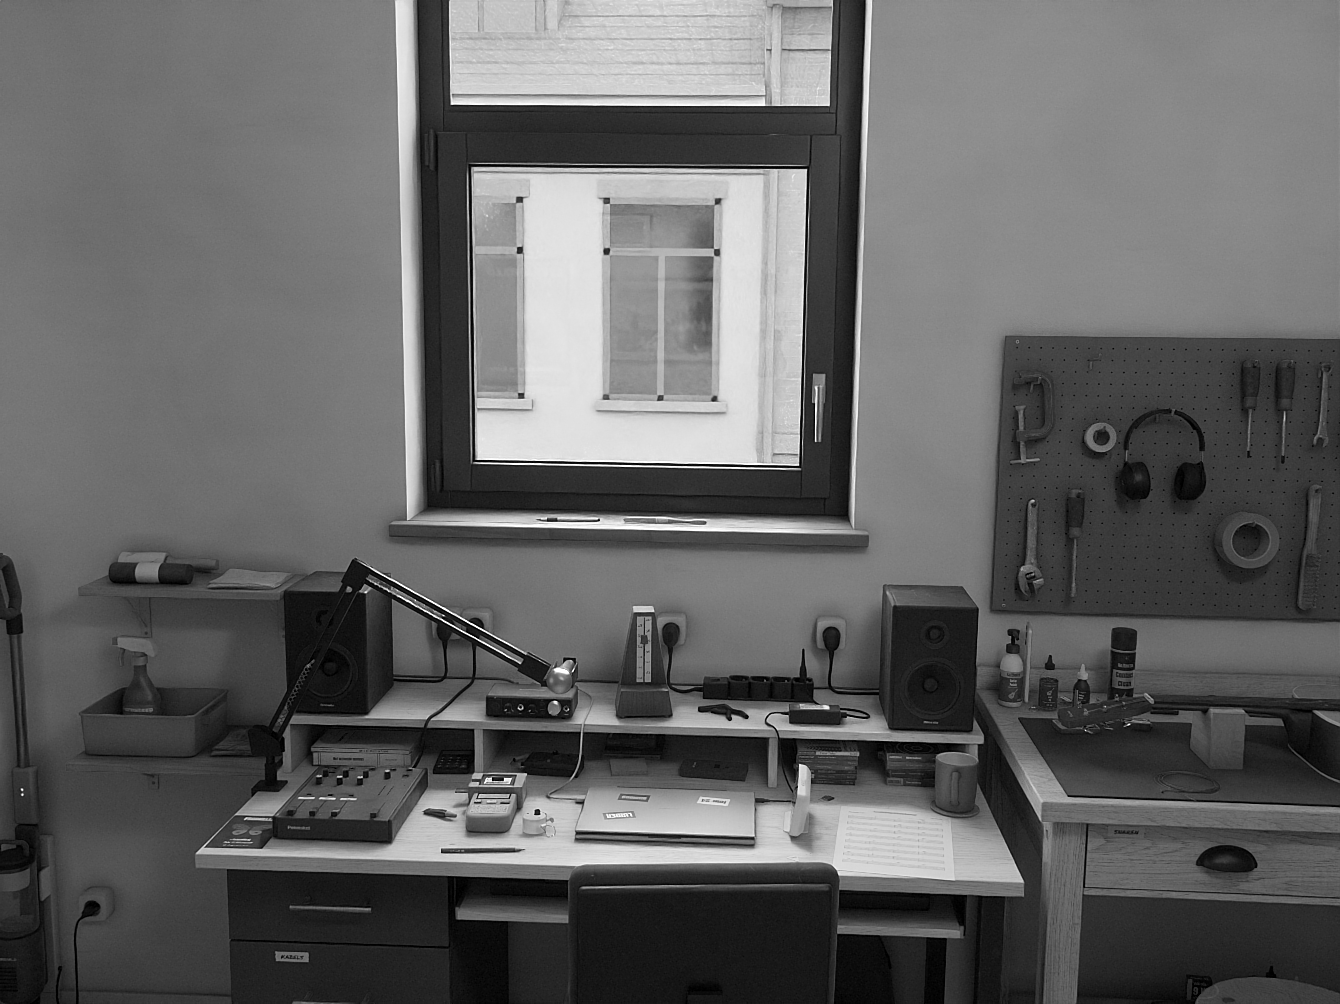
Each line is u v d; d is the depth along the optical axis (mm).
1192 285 2784
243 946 2465
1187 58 2715
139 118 2855
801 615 2941
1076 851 2325
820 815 2533
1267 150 2734
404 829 2445
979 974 2318
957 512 2886
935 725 2640
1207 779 2379
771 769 2667
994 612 2915
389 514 2959
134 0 2817
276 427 2943
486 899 2435
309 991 2467
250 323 2910
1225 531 2760
